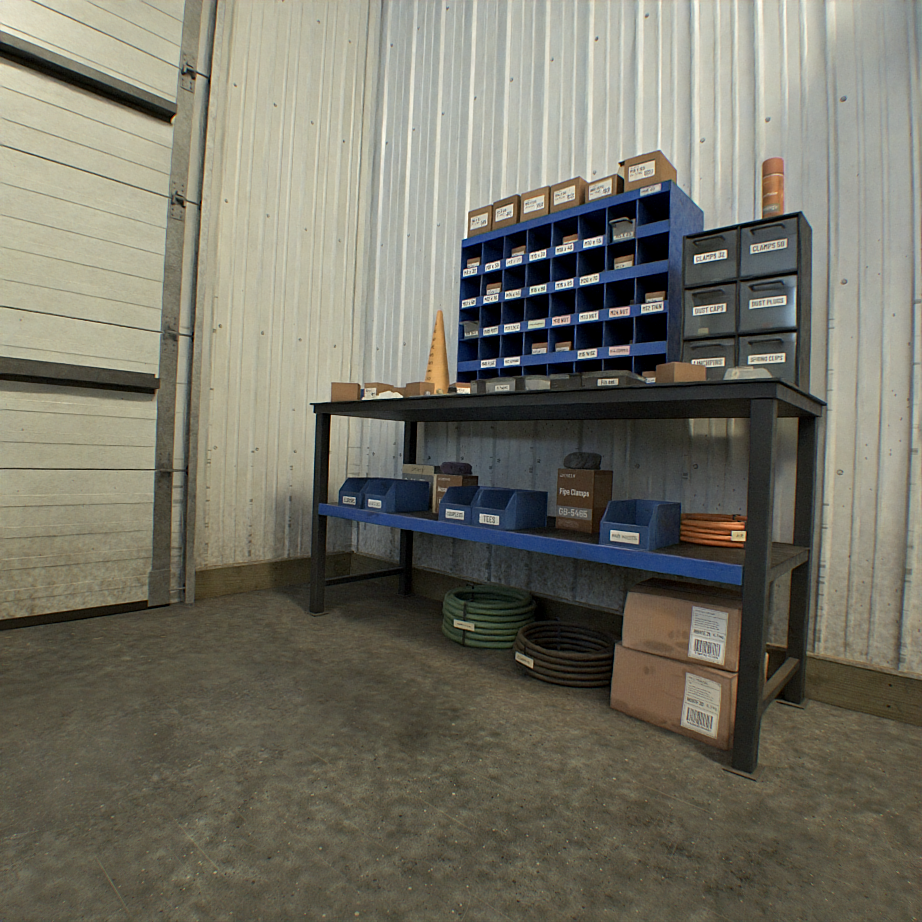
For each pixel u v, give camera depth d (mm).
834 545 1749
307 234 3105
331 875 956
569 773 1317
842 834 1087
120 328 2358
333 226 3227
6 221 2040
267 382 2959
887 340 1660
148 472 2466
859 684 1669
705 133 2044
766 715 1645
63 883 883
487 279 2334
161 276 2471
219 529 2792
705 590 1665
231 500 2835
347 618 2507
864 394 1703
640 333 1890
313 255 3136
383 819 1121
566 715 1627
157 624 2283
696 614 1523
